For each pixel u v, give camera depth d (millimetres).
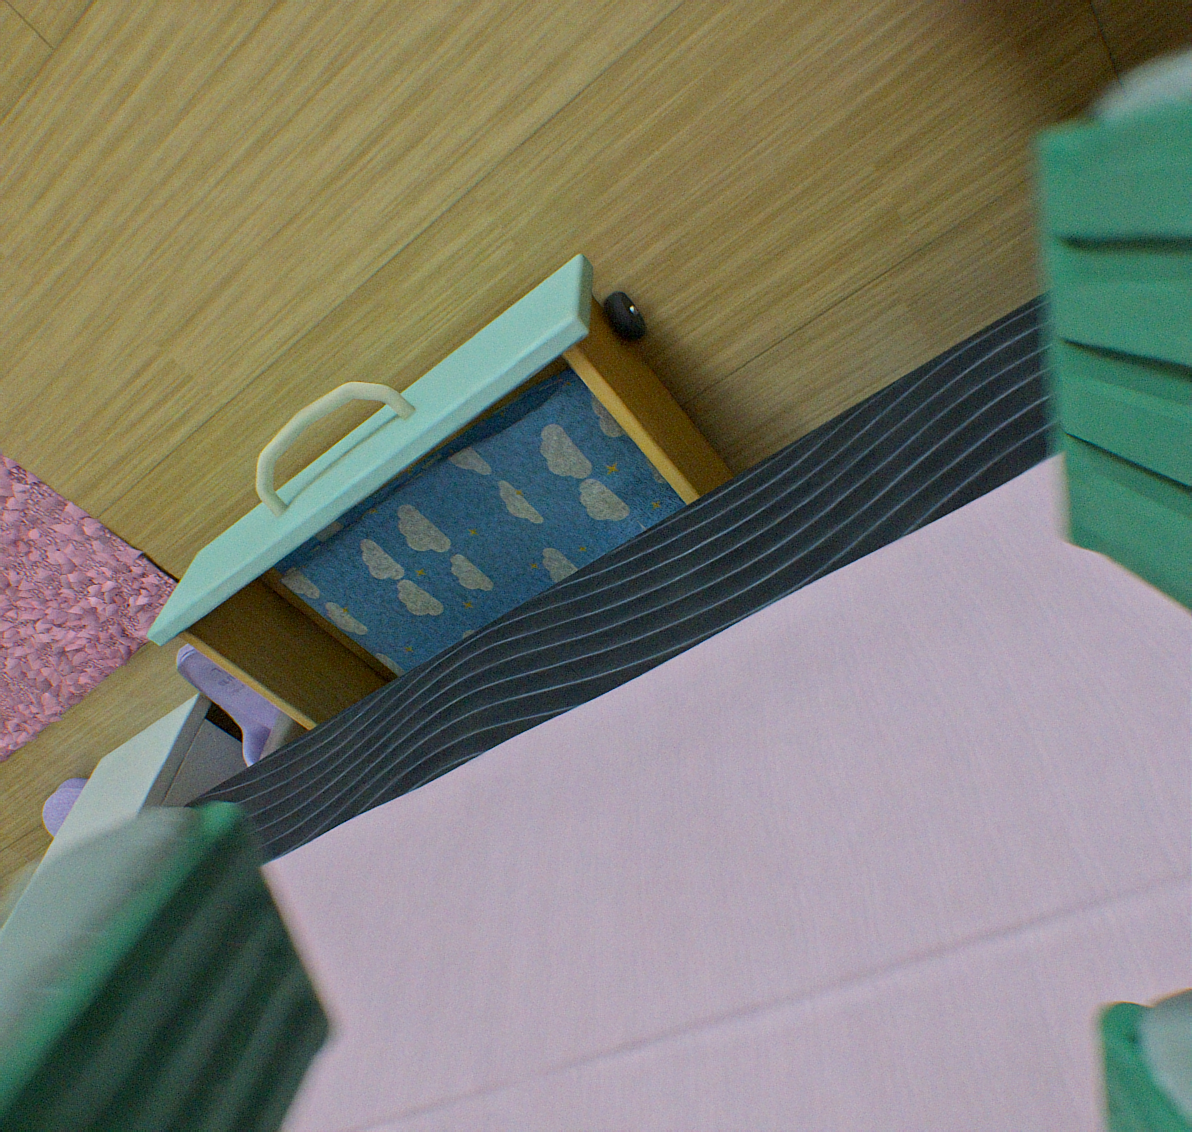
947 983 223
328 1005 63
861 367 582
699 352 579
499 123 497
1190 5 451
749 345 575
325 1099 342
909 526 353
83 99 496
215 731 796
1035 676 263
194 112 499
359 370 596
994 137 493
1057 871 223
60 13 470
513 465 573
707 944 277
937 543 331
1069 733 245
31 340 590
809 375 587
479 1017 319
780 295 553
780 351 577
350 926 407
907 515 358
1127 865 214
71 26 474
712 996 264
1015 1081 200
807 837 279
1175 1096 52
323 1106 340
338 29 471
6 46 481
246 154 512
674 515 479
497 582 668
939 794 259
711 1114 241
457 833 403
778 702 325
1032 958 214
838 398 597
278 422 623
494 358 491
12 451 646
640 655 413
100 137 509
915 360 578
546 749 405
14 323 583
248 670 635
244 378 602
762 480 443
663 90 484
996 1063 205
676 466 513
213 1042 51
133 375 604
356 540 641
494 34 470
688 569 434
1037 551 295
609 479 570
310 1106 345
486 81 484
